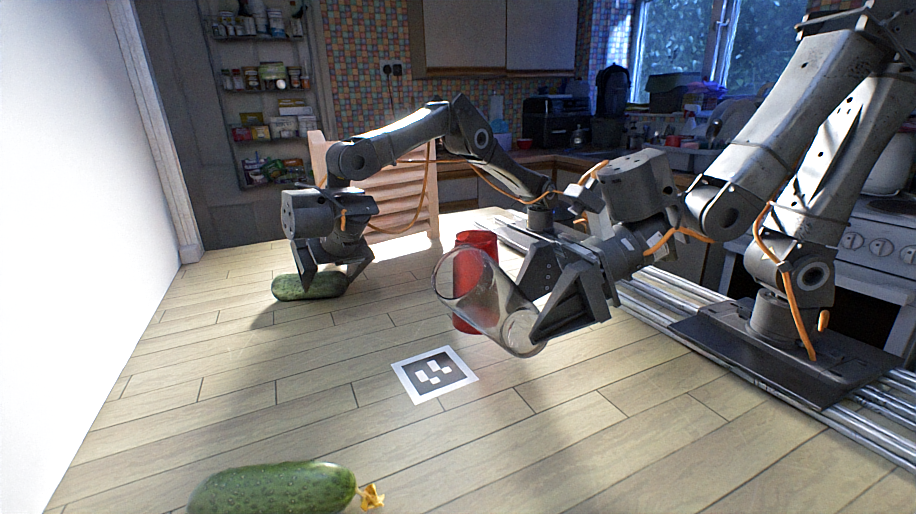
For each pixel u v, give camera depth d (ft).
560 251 3.024
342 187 2.125
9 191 1.329
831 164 1.430
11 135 1.395
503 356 1.853
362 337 2.048
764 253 1.608
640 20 8.538
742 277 4.511
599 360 1.800
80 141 1.883
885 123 1.339
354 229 2.052
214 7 6.632
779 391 1.536
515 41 7.650
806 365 1.540
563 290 1.337
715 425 1.425
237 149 7.435
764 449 1.322
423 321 2.177
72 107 1.870
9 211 1.310
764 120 1.423
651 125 7.813
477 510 1.160
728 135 5.612
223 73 6.632
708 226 1.462
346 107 7.870
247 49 6.980
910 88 1.300
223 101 7.102
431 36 7.057
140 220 2.447
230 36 6.468
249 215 7.873
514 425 1.458
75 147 1.825
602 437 1.392
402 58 7.965
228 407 1.600
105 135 2.177
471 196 7.416
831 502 1.145
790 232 1.517
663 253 1.497
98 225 1.899
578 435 1.404
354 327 2.144
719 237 1.478
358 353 1.917
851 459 1.275
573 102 8.483
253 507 1.080
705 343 1.749
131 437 1.469
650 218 1.503
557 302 1.352
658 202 1.433
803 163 1.532
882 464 1.254
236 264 3.084
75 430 1.431
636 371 1.719
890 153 3.776
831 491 1.176
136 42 2.705
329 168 2.040
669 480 1.228
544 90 8.923
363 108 7.992
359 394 1.644
